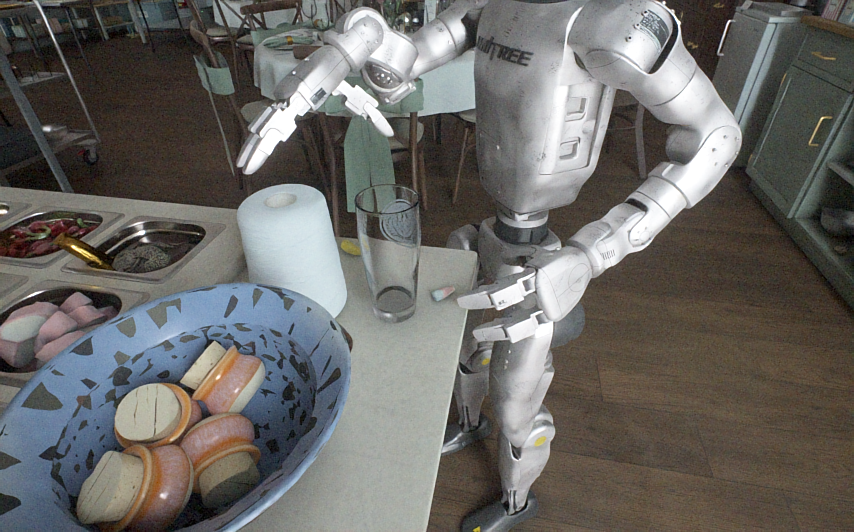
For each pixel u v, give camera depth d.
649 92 0.501
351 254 0.698
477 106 0.683
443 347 0.536
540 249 0.617
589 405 1.374
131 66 5.331
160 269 0.634
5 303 0.582
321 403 0.357
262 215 0.477
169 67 5.266
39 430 0.337
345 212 2.378
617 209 0.594
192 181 2.711
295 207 0.489
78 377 0.378
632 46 0.463
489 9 0.623
